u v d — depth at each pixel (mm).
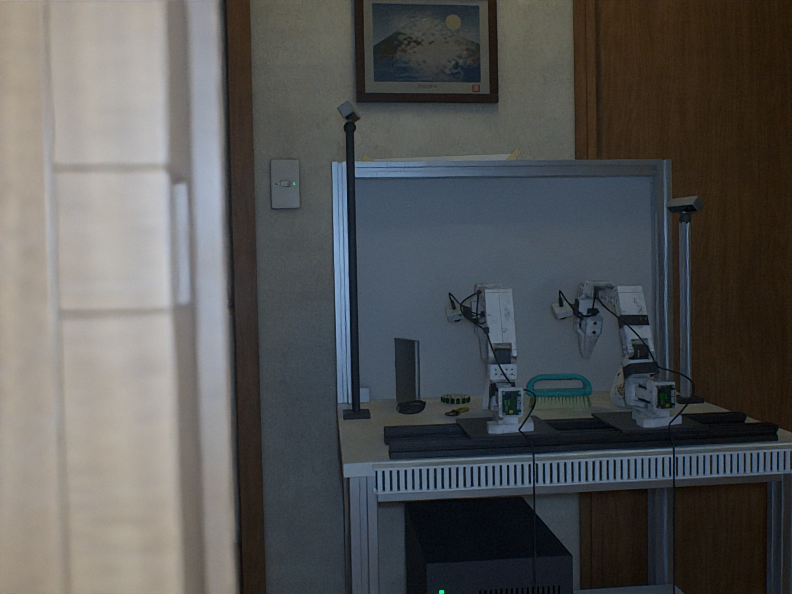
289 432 2001
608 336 1927
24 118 172
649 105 2145
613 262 1922
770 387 2220
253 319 1969
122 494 177
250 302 1966
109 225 175
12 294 173
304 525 2014
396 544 2046
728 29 2167
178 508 180
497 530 1537
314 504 2015
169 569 179
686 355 1743
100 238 175
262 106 1964
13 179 172
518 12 2040
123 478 177
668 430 1285
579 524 2109
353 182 1642
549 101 2059
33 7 172
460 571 1378
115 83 174
